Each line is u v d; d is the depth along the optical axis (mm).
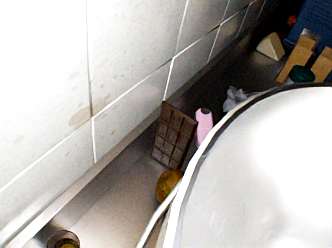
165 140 521
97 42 278
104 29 275
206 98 746
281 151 121
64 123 309
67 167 371
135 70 387
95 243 444
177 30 431
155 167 570
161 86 512
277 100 101
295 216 135
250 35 892
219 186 101
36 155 293
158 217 256
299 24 953
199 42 554
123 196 513
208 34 574
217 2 510
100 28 269
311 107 116
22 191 305
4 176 262
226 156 102
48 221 362
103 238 453
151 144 597
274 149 119
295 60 791
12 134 242
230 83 812
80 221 465
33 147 281
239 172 110
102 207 490
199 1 437
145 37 357
